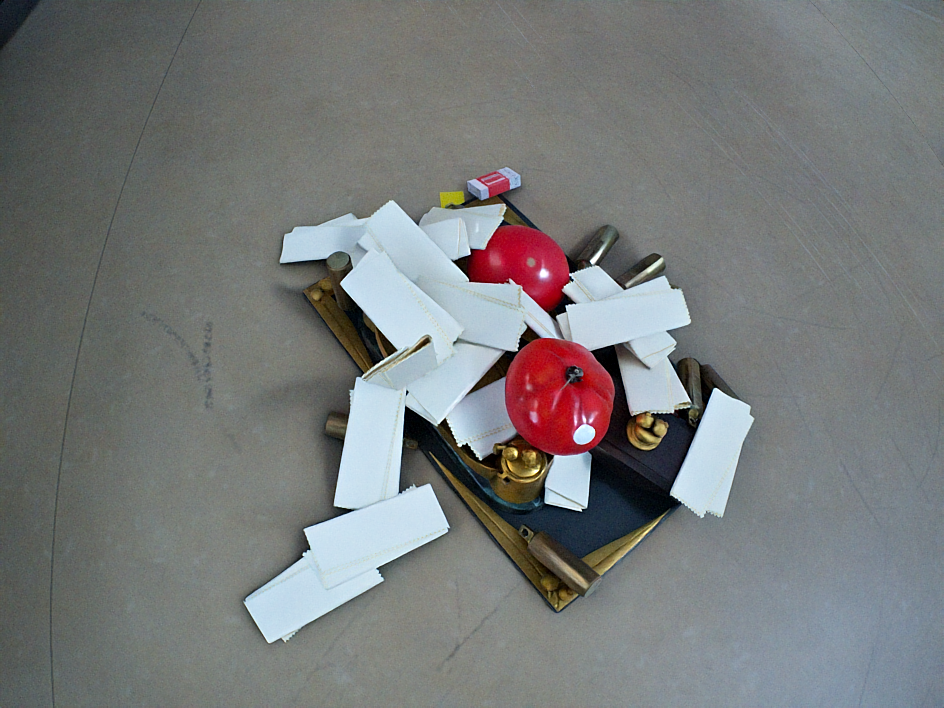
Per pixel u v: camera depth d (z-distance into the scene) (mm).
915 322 732
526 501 558
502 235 632
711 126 890
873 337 710
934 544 568
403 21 978
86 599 489
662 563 556
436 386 572
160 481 559
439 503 574
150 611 494
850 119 970
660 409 549
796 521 581
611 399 534
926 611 526
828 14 1235
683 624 526
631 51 981
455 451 578
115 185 752
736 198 810
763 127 909
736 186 823
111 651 467
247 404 609
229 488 564
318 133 813
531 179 790
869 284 757
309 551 527
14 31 1015
